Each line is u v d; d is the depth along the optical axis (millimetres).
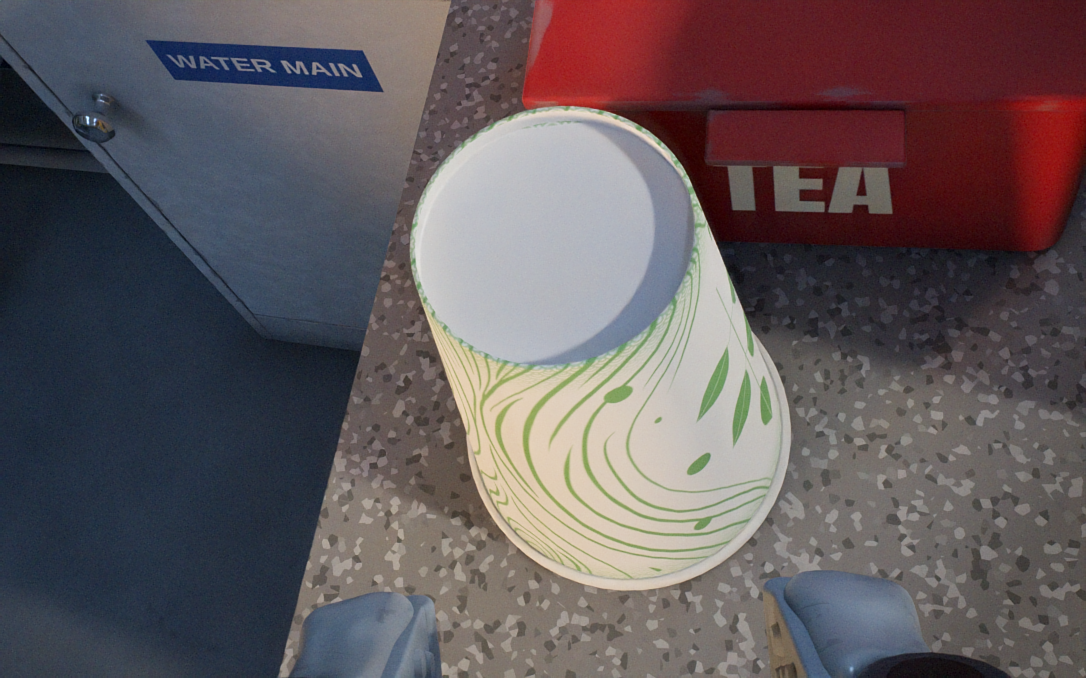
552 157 248
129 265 1510
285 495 1315
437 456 335
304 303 1277
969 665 103
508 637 308
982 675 102
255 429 1361
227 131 977
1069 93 256
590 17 297
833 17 280
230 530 1312
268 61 866
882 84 268
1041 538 287
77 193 1585
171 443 1380
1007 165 283
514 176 249
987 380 307
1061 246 317
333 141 949
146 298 1481
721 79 280
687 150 301
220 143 999
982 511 293
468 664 307
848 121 269
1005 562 286
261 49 854
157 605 1294
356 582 325
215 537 1313
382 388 349
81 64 937
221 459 1354
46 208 1587
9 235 1582
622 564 296
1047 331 308
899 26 274
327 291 1231
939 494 297
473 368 234
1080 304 309
